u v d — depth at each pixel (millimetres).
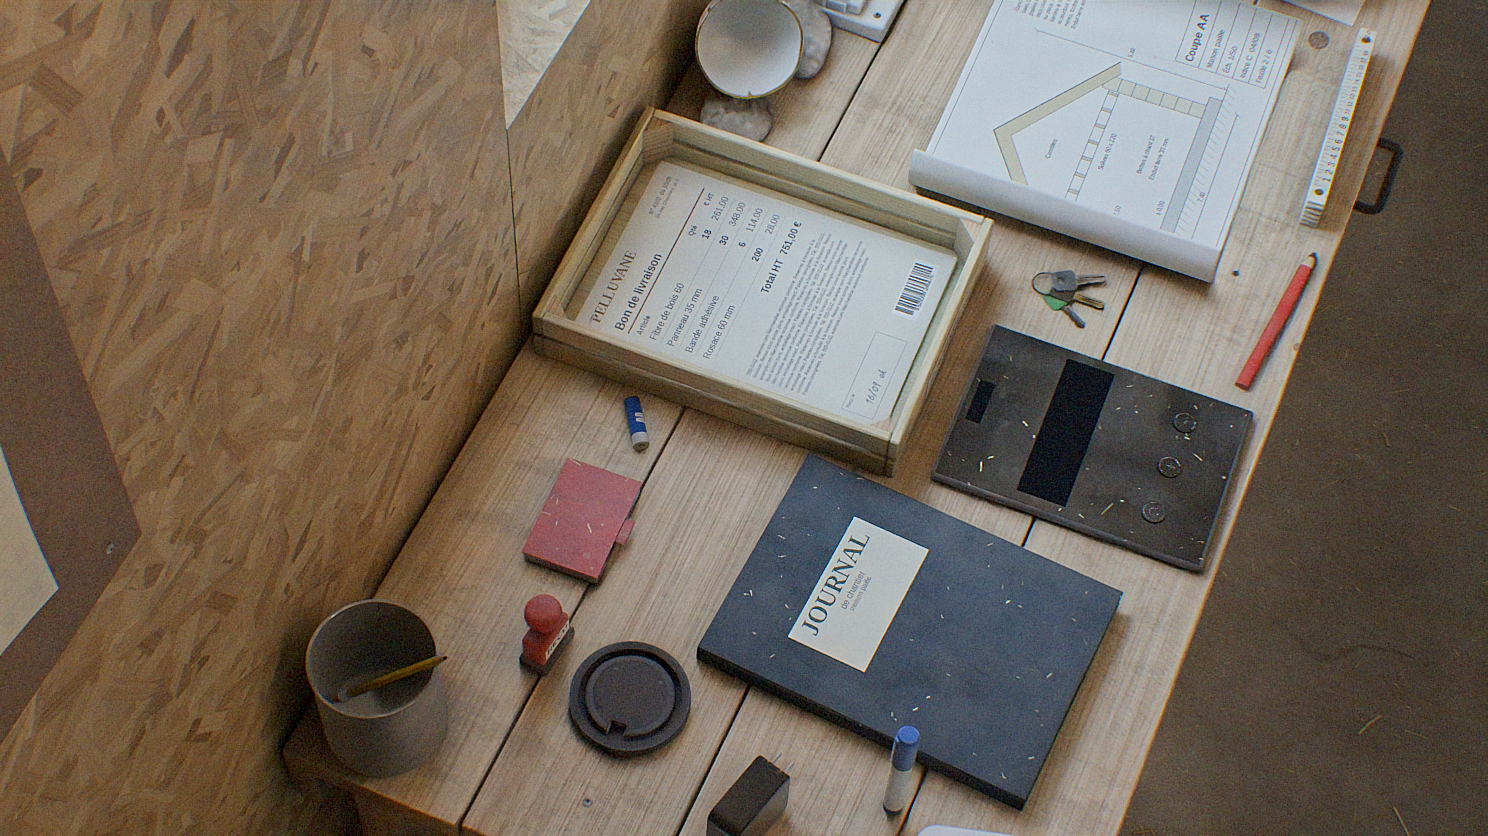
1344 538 2907
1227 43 2331
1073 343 2140
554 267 2147
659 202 2196
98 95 1246
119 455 1431
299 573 1807
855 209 2190
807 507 2014
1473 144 3254
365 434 1833
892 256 2169
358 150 1610
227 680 1746
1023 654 1944
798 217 2191
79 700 1508
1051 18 2352
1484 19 3381
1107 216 2143
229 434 1579
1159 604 1997
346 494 1842
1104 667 1963
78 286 1303
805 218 2191
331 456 1779
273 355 1601
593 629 1967
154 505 1507
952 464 2052
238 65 1389
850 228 2186
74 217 1270
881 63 2314
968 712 1914
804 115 2275
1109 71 2317
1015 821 1886
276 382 1624
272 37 1419
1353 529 2914
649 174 2219
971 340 2139
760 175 2204
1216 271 2189
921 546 1996
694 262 2160
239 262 1493
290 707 1903
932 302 2142
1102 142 2268
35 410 1274
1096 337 2145
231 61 1379
